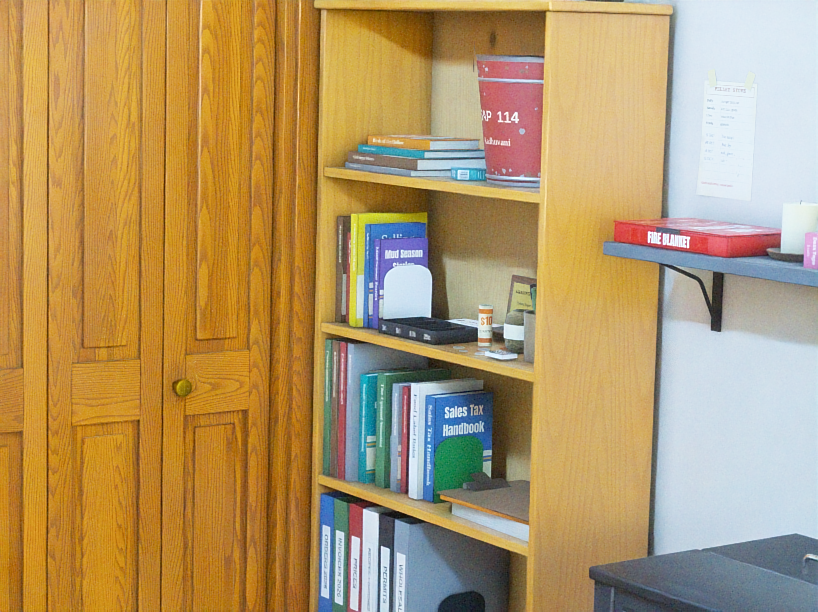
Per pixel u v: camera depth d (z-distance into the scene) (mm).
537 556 3908
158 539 4403
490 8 3900
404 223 4438
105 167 4229
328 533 4506
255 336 4481
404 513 4256
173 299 4353
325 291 4472
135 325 4321
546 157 3805
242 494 4524
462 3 3969
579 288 3887
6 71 4078
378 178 4263
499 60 3955
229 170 4398
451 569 4324
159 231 4314
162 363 4363
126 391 4316
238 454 4506
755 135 3796
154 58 4259
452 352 4097
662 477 4056
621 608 3354
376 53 4473
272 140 4446
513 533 4006
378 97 4490
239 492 4519
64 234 4189
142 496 4368
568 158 3834
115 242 4263
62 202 4178
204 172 4364
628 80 3895
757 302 3815
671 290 4005
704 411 3947
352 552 4432
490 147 4020
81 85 4183
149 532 4388
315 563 4543
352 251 4395
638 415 4013
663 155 3969
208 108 4351
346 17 4418
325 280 4468
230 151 4394
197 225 4372
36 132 4127
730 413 3890
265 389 4513
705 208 3915
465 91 4468
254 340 4481
